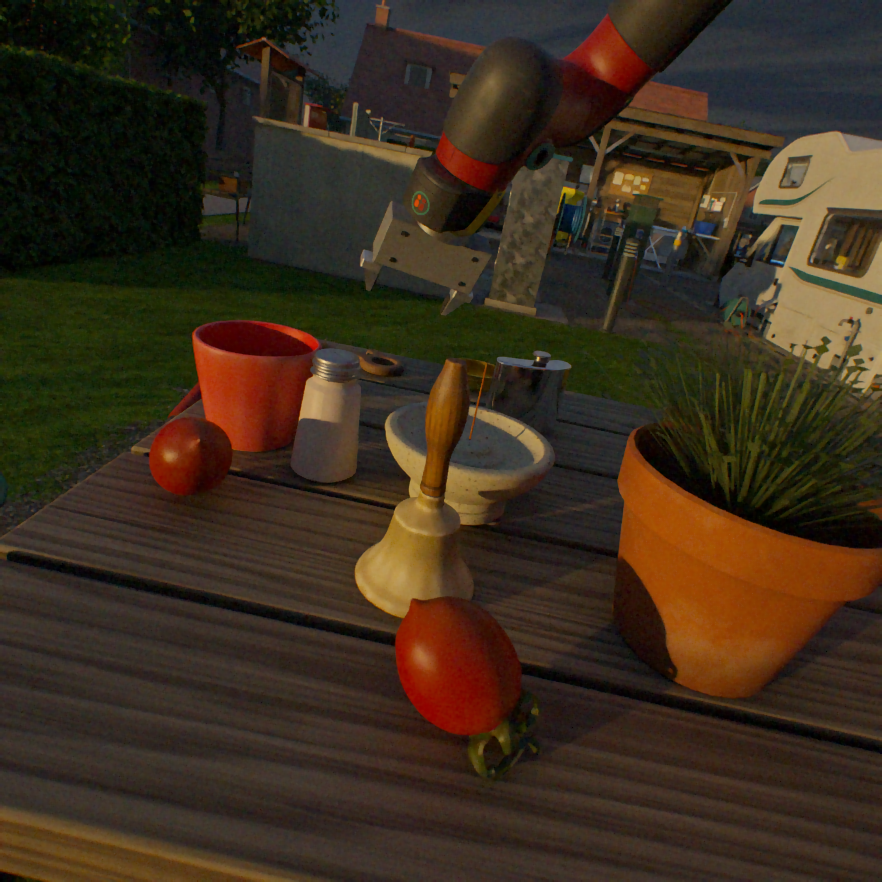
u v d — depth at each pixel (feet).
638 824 0.888
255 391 1.623
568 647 1.219
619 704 1.098
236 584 1.212
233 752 0.877
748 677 1.120
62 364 8.001
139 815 0.775
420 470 1.453
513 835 0.839
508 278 17.412
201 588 1.185
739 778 0.996
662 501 1.059
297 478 1.646
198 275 14.495
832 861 0.889
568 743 0.999
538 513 1.713
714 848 0.875
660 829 0.887
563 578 1.440
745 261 26.343
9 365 7.757
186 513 1.404
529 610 1.305
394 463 1.837
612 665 1.194
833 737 1.145
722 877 0.837
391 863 0.776
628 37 1.910
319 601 1.211
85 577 1.193
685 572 1.068
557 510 1.750
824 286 19.094
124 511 1.368
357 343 11.625
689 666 1.140
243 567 1.264
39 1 38.193
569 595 1.382
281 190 16.998
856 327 16.766
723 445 1.264
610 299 17.205
